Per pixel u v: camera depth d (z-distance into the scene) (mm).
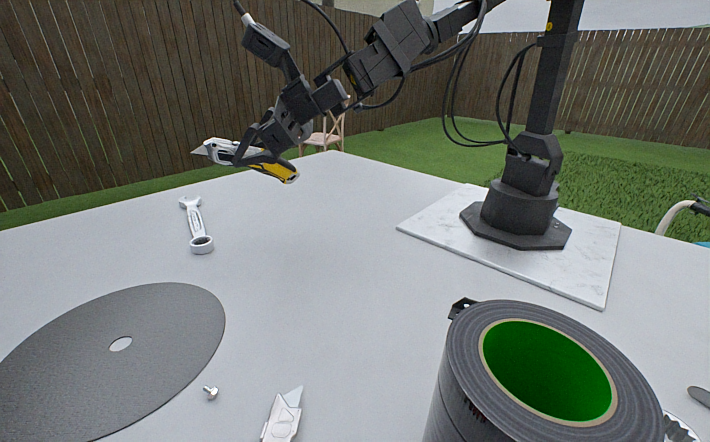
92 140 2676
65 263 498
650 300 461
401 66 378
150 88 2873
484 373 185
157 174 3155
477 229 606
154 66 2842
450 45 6806
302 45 3958
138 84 2798
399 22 372
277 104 375
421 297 452
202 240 553
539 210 566
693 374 350
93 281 461
